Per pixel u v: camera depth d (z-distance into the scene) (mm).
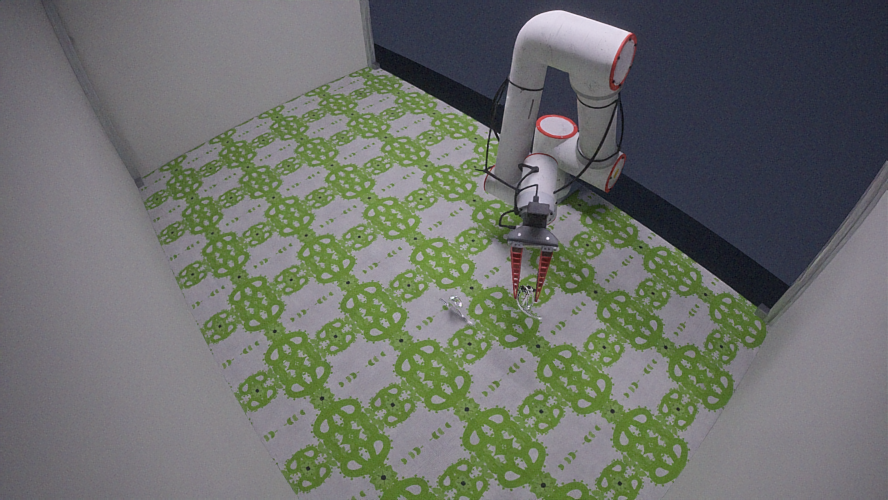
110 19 1059
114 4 1039
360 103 1681
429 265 1152
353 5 1645
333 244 1208
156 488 280
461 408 905
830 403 368
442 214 1269
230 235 1244
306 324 1045
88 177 667
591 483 788
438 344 1004
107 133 1245
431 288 1105
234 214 1302
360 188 1352
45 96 569
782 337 791
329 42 1685
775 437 459
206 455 456
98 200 666
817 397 414
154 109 1350
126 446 279
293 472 818
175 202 1355
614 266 1132
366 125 1576
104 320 398
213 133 1577
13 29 478
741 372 913
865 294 455
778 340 808
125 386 353
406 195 1324
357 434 872
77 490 181
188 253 1205
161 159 1479
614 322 1023
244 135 1583
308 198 1332
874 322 376
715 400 876
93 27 1034
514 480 803
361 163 1432
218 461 484
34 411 186
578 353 976
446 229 1231
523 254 1166
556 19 754
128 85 1231
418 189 1340
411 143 1493
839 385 374
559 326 1024
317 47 1663
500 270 1135
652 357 958
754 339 967
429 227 1237
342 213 1284
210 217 1298
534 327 1025
